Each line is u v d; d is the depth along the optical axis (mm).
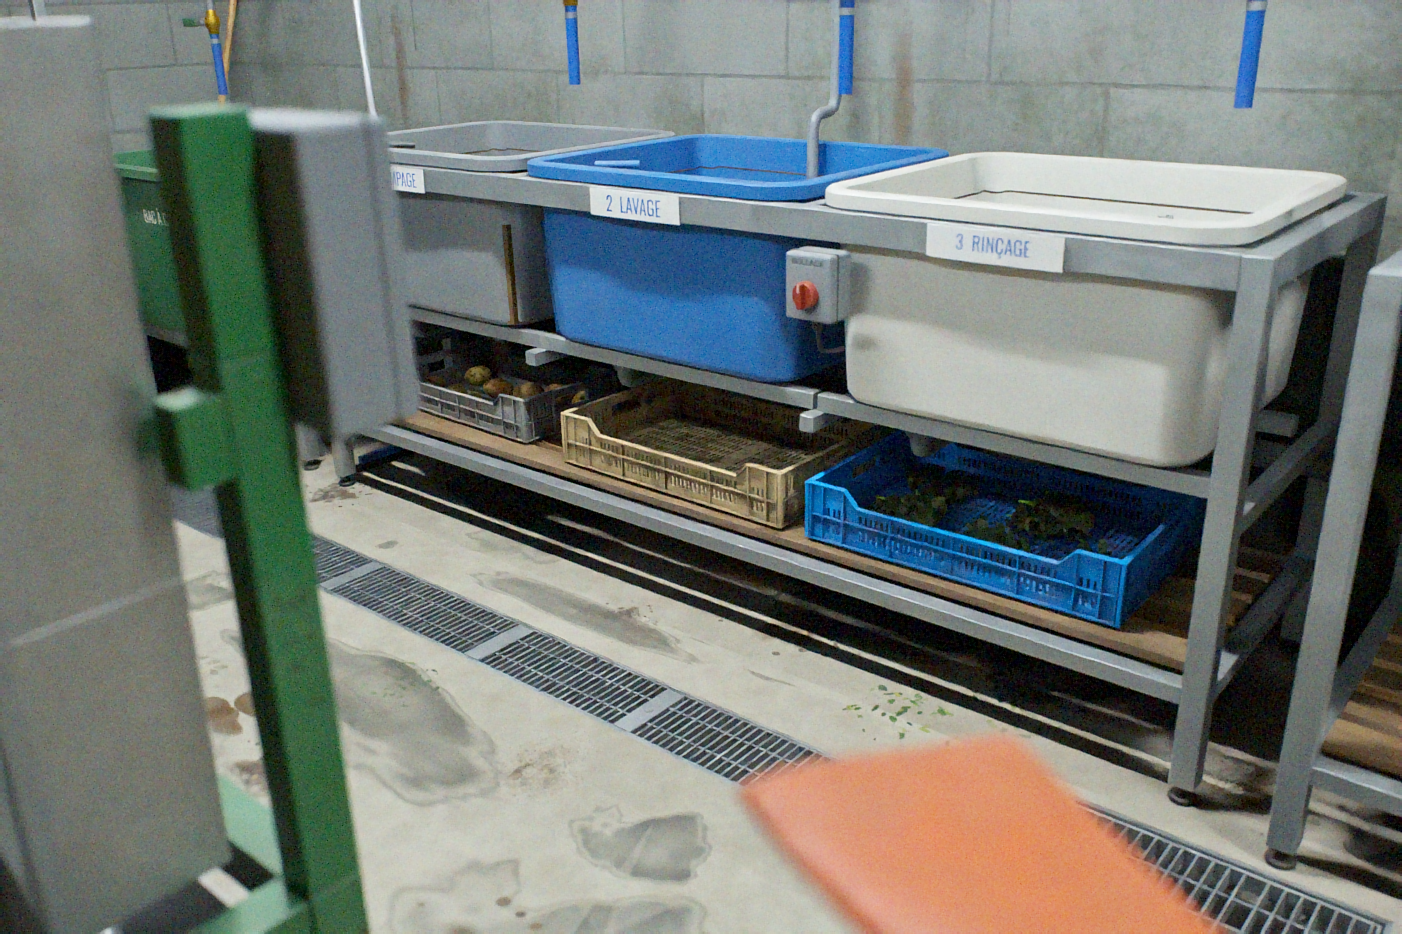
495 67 3356
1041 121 2409
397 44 3594
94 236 755
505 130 3225
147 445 819
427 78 3552
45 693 810
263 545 853
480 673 2284
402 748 2060
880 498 2298
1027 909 393
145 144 4065
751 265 2144
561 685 2244
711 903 1691
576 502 2589
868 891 403
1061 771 1956
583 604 2533
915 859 420
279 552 864
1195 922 397
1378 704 1760
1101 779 1934
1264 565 2143
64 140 726
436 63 3508
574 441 2647
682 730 2097
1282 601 2056
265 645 874
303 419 846
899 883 405
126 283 778
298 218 777
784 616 2465
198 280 781
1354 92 2047
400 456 3370
